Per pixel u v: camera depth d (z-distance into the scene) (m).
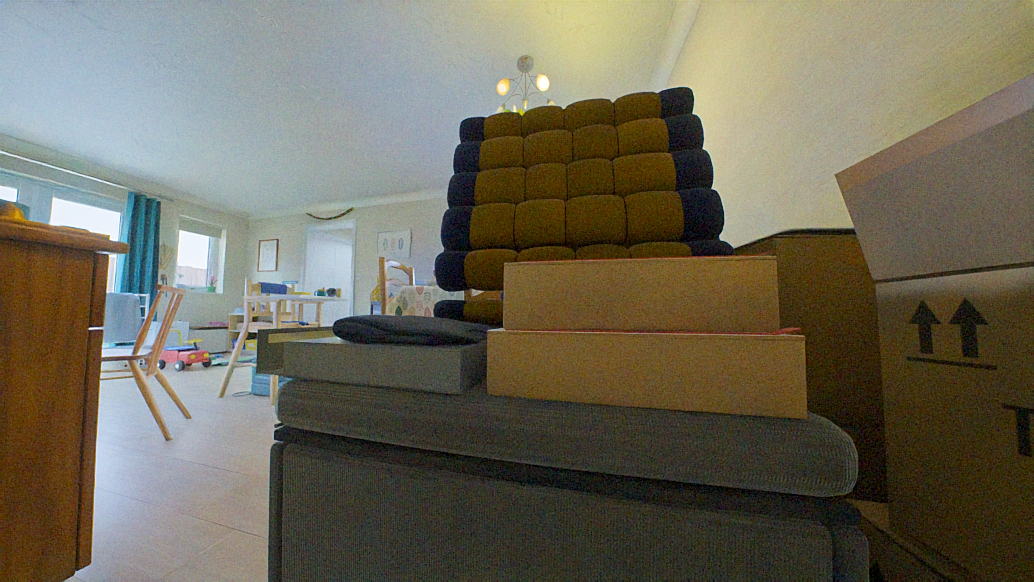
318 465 0.267
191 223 3.669
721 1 1.097
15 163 2.384
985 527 0.190
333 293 2.141
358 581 0.250
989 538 0.188
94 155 2.637
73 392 0.494
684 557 0.187
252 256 4.287
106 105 1.991
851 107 0.600
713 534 0.184
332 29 1.481
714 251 0.422
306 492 0.269
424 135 2.427
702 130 0.505
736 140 1.035
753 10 0.910
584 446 0.206
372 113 2.144
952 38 0.430
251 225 4.328
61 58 1.603
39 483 0.456
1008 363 0.182
